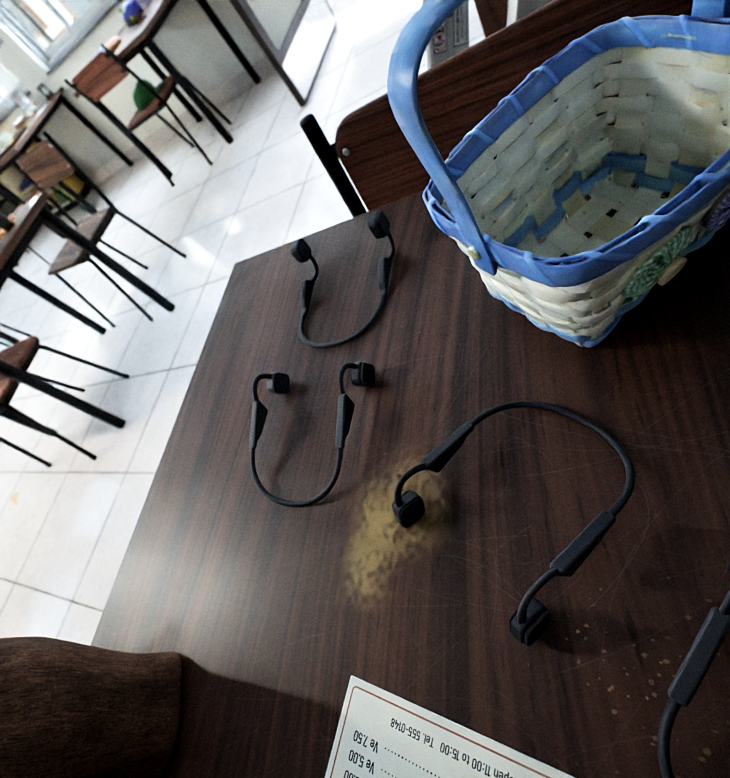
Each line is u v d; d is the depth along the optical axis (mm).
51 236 4993
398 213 540
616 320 319
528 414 340
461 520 330
